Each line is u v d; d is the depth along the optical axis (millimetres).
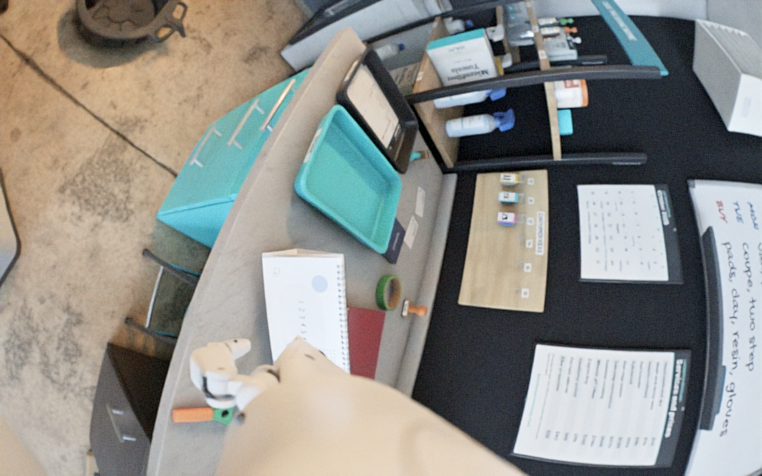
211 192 676
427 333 841
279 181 467
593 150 790
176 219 933
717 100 463
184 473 299
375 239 680
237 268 407
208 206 698
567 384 574
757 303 297
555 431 535
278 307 424
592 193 737
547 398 585
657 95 698
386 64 1382
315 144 481
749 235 365
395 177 703
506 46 1085
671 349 453
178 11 935
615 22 524
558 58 734
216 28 1122
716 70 402
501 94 776
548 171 854
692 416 338
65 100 629
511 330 719
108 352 728
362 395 65
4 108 401
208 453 340
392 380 784
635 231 621
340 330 405
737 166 435
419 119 1299
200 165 833
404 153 762
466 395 700
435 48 847
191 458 314
